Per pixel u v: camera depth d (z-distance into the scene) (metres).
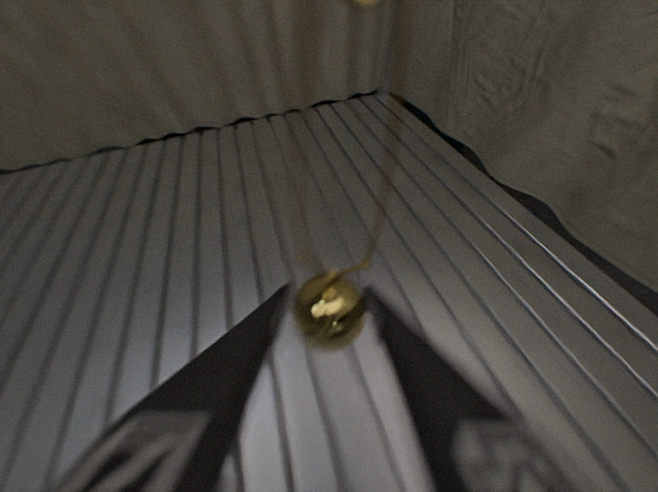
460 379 0.063
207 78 0.544
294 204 0.433
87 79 0.488
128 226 0.426
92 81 0.496
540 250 0.341
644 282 0.301
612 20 0.250
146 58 0.494
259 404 0.251
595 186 0.319
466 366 0.259
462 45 0.439
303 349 0.281
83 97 0.500
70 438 0.243
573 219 0.349
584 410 0.231
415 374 0.066
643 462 0.207
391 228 0.386
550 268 0.323
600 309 0.287
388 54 0.607
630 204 0.284
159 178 0.509
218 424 0.051
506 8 0.352
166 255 0.381
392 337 0.084
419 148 0.514
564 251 0.338
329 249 0.367
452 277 0.325
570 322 0.280
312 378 0.262
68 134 0.547
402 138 0.542
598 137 0.307
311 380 0.261
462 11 0.429
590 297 0.296
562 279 0.313
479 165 1.407
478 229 0.371
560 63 0.304
